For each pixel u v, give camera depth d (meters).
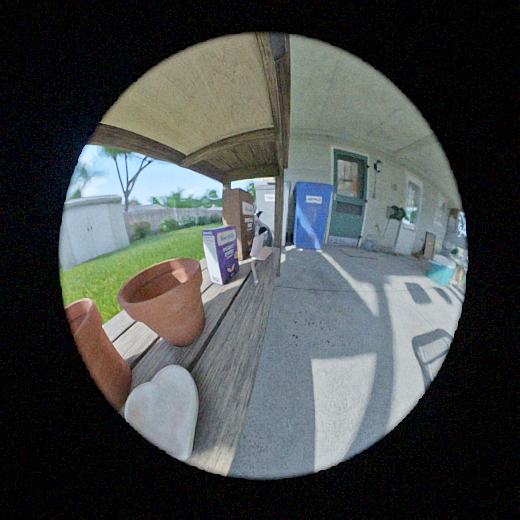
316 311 0.494
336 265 1.030
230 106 0.130
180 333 0.118
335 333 0.357
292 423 0.110
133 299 0.093
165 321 0.094
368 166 1.218
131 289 0.096
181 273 0.194
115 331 0.087
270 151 0.423
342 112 0.715
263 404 0.163
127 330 0.107
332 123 1.007
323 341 0.336
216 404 0.067
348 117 0.754
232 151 0.408
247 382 0.101
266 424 0.113
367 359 0.210
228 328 0.188
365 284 0.655
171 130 0.143
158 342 0.121
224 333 0.176
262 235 0.611
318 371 0.234
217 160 0.470
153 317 0.077
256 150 0.414
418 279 0.520
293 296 0.623
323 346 0.316
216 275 0.318
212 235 0.269
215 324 0.193
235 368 0.118
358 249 1.707
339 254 1.390
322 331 0.380
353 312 0.440
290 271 0.932
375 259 1.179
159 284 0.159
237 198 0.421
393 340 0.217
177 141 0.194
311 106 0.802
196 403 0.055
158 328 0.091
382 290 0.544
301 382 0.213
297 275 0.863
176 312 0.106
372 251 1.605
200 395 0.072
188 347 0.134
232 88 0.085
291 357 0.297
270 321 0.458
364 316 0.396
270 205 1.454
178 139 0.187
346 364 0.227
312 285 0.720
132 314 0.062
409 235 1.299
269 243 1.251
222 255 0.309
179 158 0.298
